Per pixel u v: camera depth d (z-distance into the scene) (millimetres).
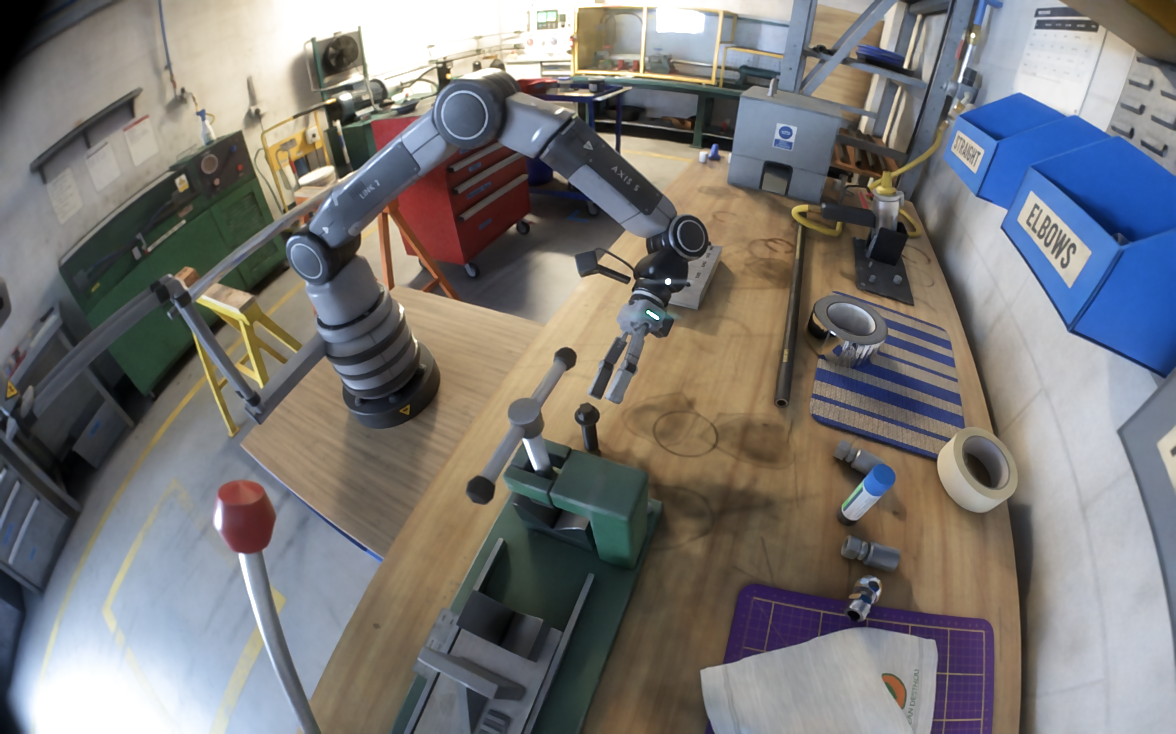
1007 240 633
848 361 591
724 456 486
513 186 2146
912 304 744
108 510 805
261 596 135
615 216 466
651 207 451
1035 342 515
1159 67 199
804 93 1089
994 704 291
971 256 781
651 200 450
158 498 979
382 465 628
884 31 1677
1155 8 117
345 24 2043
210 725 528
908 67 1464
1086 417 376
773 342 628
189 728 470
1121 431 135
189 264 1374
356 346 564
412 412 694
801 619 360
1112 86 306
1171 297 143
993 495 425
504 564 364
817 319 594
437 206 1780
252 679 717
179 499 1021
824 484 470
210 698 594
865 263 824
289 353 1674
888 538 426
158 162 1118
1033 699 292
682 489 452
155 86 816
